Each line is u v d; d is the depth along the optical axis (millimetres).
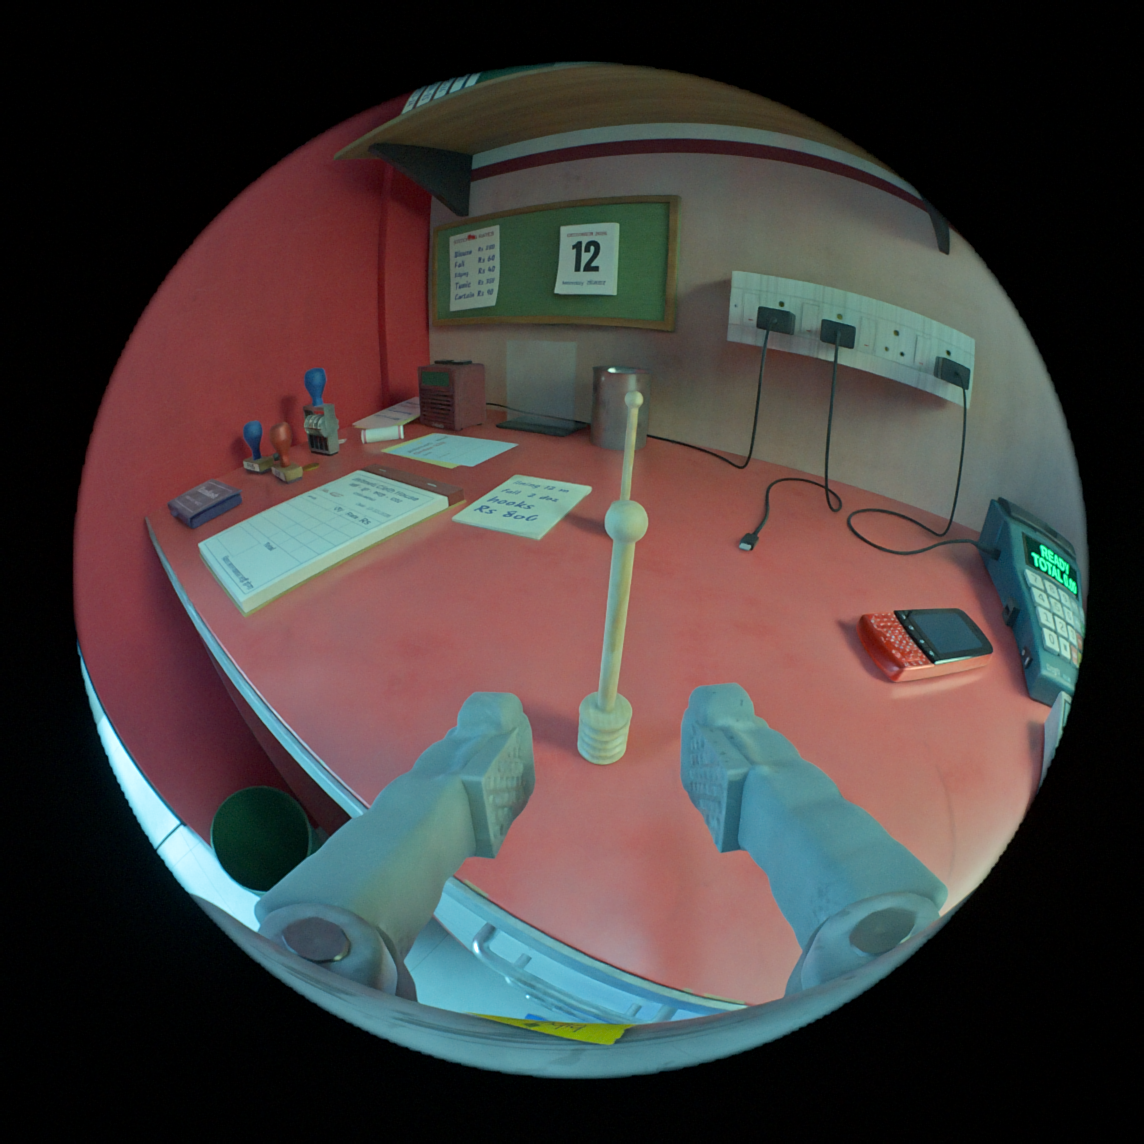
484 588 285
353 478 421
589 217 495
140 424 344
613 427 533
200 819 517
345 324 601
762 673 225
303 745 172
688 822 154
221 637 224
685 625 260
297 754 176
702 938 112
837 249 375
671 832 151
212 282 353
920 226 279
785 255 414
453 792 82
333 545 304
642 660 234
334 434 518
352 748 174
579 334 604
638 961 106
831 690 213
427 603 269
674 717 201
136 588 401
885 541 370
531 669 226
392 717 192
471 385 594
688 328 525
